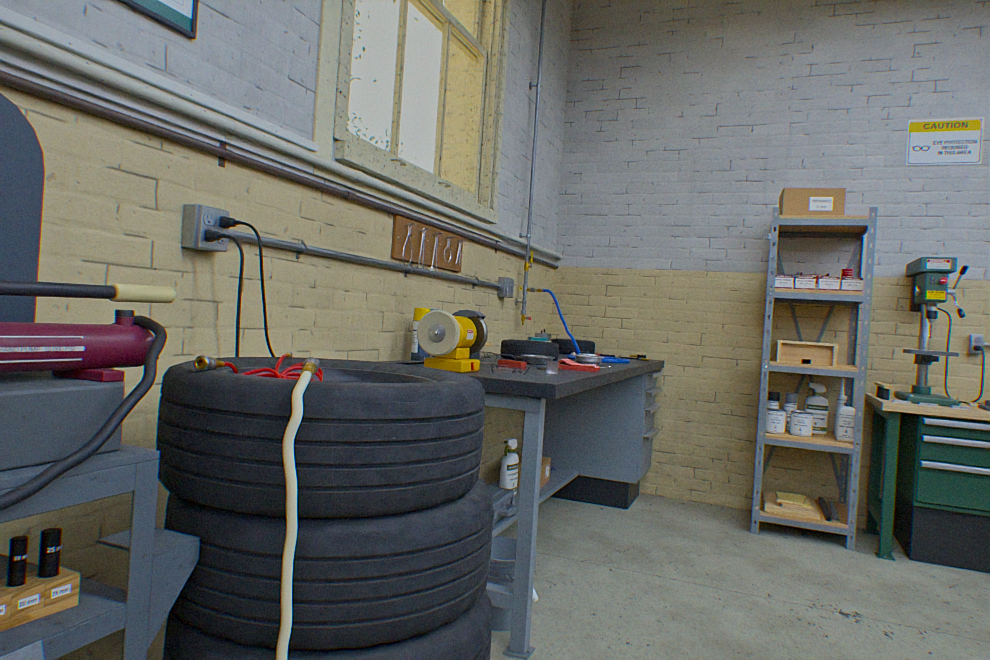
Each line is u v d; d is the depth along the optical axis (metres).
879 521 3.311
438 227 2.825
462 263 3.124
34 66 1.270
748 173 4.037
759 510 3.505
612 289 4.323
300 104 2.001
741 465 4.011
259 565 1.078
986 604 2.742
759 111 4.023
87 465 0.901
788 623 2.431
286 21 1.923
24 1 1.259
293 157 1.966
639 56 4.296
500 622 2.221
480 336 2.341
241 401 1.078
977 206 3.607
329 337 2.205
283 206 1.959
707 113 4.133
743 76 4.061
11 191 1.014
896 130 3.756
